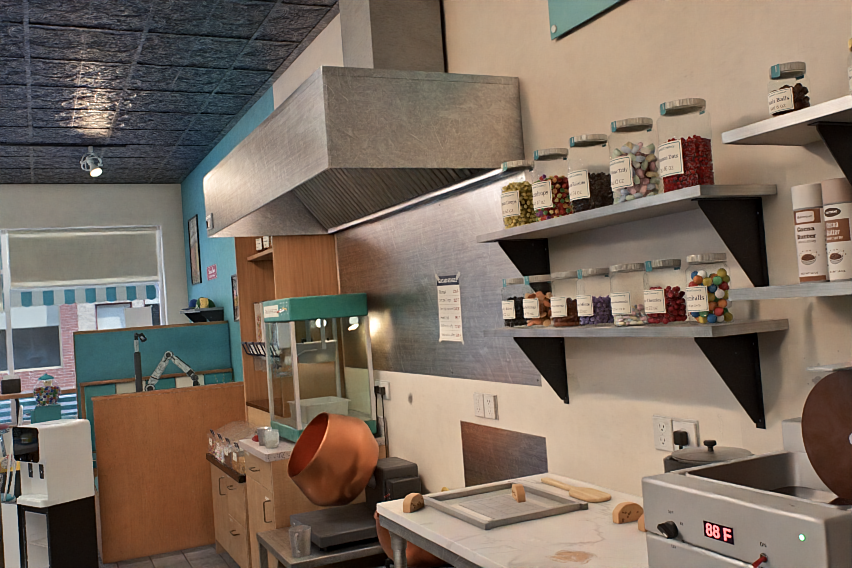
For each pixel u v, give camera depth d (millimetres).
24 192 9125
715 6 2128
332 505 3749
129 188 9589
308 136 2834
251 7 4483
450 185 3408
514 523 2290
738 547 1417
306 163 2870
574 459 2802
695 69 2203
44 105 6084
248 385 5615
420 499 2547
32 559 5109
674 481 1584
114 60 5190
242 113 6721
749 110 2046
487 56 3185
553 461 2918
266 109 6150
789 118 1650
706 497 1479
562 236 2797
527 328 2635
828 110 1569
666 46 2297
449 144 2854
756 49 2016
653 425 2410
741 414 2121
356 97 2720
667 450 2362
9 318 9100
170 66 5372
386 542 2977
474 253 3358
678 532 1550
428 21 3448
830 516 1275
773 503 1374
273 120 3224
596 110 2594
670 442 2348
